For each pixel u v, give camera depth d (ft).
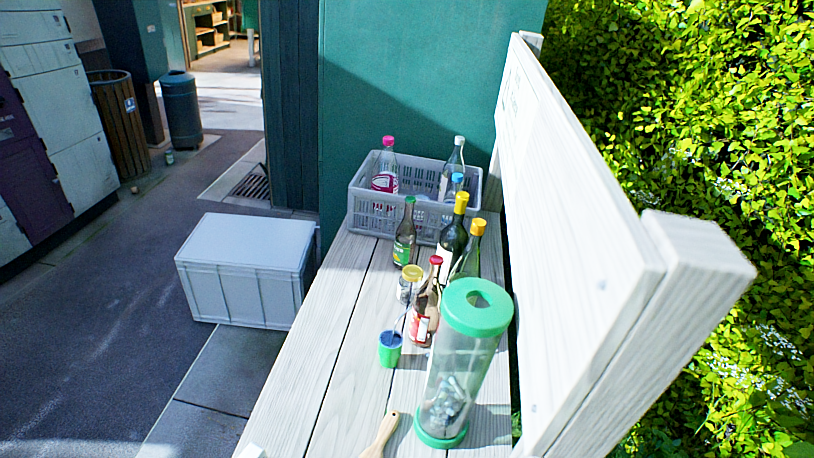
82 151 7.641
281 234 6.541
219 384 5.696
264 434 2.473
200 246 6.060
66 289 6.697
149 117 11.156
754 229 4.401
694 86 4.367
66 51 6.881
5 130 6.125
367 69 4.811
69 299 6.525
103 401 5.162
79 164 7.626
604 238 1.117
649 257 0.910
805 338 3.395
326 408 2.691
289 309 6.412
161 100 14.953
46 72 6.606
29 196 6.707
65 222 7.524
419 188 5.299
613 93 6.623
